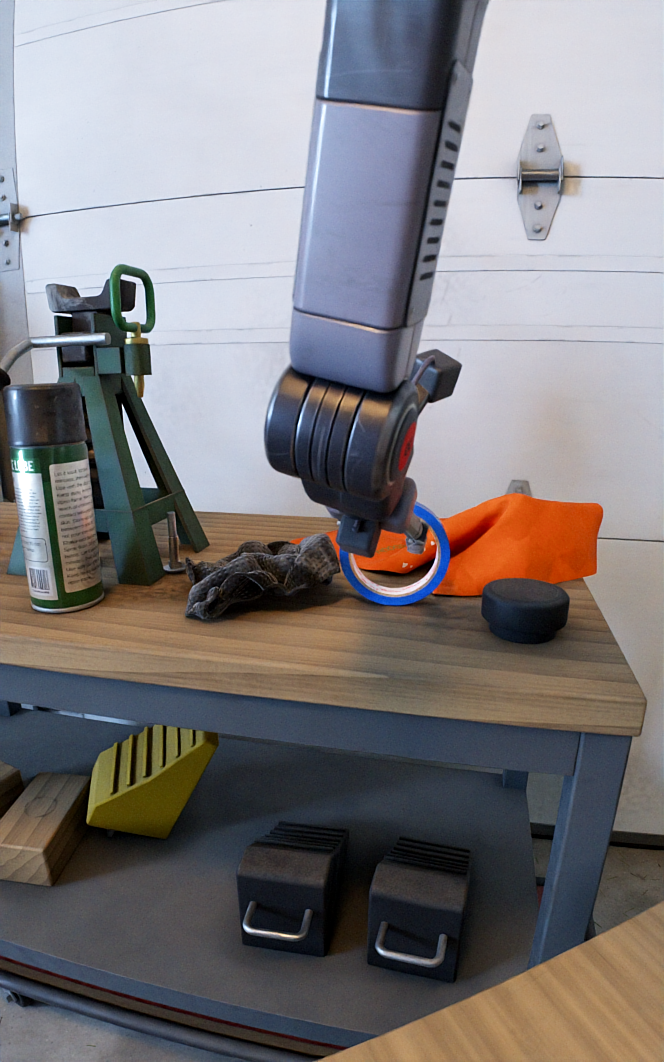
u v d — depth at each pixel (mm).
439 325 913
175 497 693
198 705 476
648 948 383
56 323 595
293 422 268
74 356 595
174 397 1039
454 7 179
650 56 741
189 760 745
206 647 471
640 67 749
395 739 446
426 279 247
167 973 608
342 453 265
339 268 233
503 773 917
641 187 797
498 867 753
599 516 660
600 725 401
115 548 610
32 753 984
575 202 823
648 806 1062
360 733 451
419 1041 330
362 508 326
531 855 771
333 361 255
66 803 780
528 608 458
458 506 987
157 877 739
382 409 258
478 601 562
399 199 213
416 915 581
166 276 980
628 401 885
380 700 432
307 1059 656
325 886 601
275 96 865
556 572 604
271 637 488
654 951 380
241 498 1066
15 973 756
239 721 472
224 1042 674
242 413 1021
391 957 557
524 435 933
